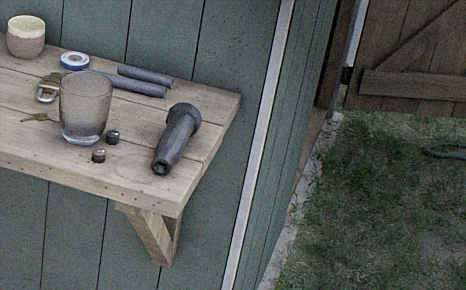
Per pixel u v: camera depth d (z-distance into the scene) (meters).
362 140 3.366
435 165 3.243
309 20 2.036
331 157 3.303
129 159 1.649
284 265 2.843
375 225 2.975
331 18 2.464
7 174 2.171
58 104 1.779
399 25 3.223
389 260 2.879
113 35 1.893
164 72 1.888
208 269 2.073
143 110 1.775
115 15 1.871
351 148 3.332
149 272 2.140
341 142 3.380
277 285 2.728
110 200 2.089
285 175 2.467
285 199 2.654
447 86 3.313
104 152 1.632
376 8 3.195
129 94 1.818
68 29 1.928
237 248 2.013
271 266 2.816
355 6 3.235
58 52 1.934
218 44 1.815
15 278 2.314
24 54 1.894
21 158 1.646
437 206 3.104
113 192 1.603
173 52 1.859
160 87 1.804
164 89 1.800
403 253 2.888
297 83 2.151
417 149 3.366
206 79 1.860
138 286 2.172
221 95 1.830
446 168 3.162
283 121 2.098
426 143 3.400
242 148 1.900
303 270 2.828
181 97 1.817
